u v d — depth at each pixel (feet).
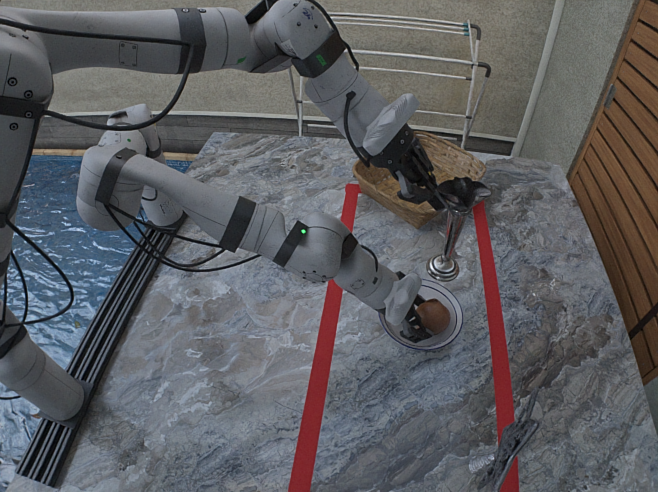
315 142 4.380
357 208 3.588
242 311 2.794
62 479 1.861
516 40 6.198
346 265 1.998
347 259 2.004
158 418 2.207
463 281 2.999
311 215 1.879
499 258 3.168
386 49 6.782
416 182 1.830
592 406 2.235
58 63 1.019
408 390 2.384
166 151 9.412
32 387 1.744
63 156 9.858
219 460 2.053
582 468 1.957
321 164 4.075
